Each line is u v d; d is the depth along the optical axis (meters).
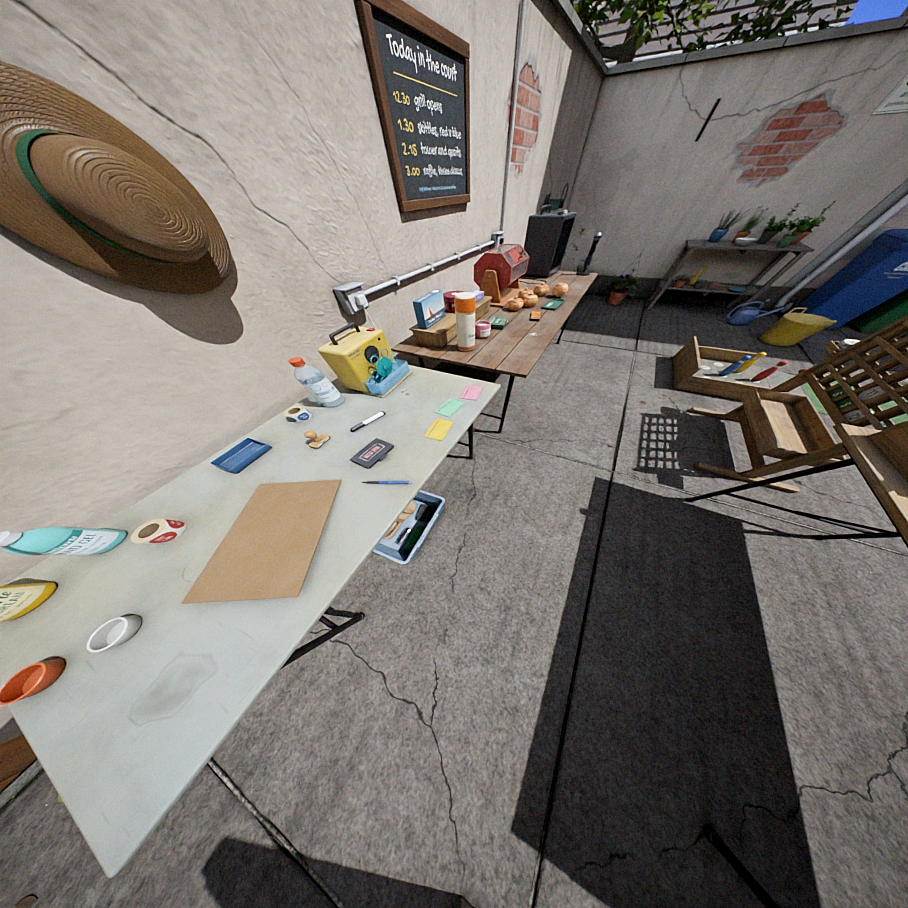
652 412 1.722
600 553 1.091
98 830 0.295
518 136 1.375
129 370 0.531
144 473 0.630
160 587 0.476
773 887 0.573
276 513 0.566
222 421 0.731
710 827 0.623
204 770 0.717
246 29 0.468
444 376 0.961
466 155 1.078
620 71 1.953
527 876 0.592
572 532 1.159
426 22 0.708
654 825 0.633
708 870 0.590
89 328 0.465
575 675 0.831
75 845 0.640
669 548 1.096
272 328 0.735
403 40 0.686
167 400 0.605
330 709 0.792
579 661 0.853
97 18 0.356
